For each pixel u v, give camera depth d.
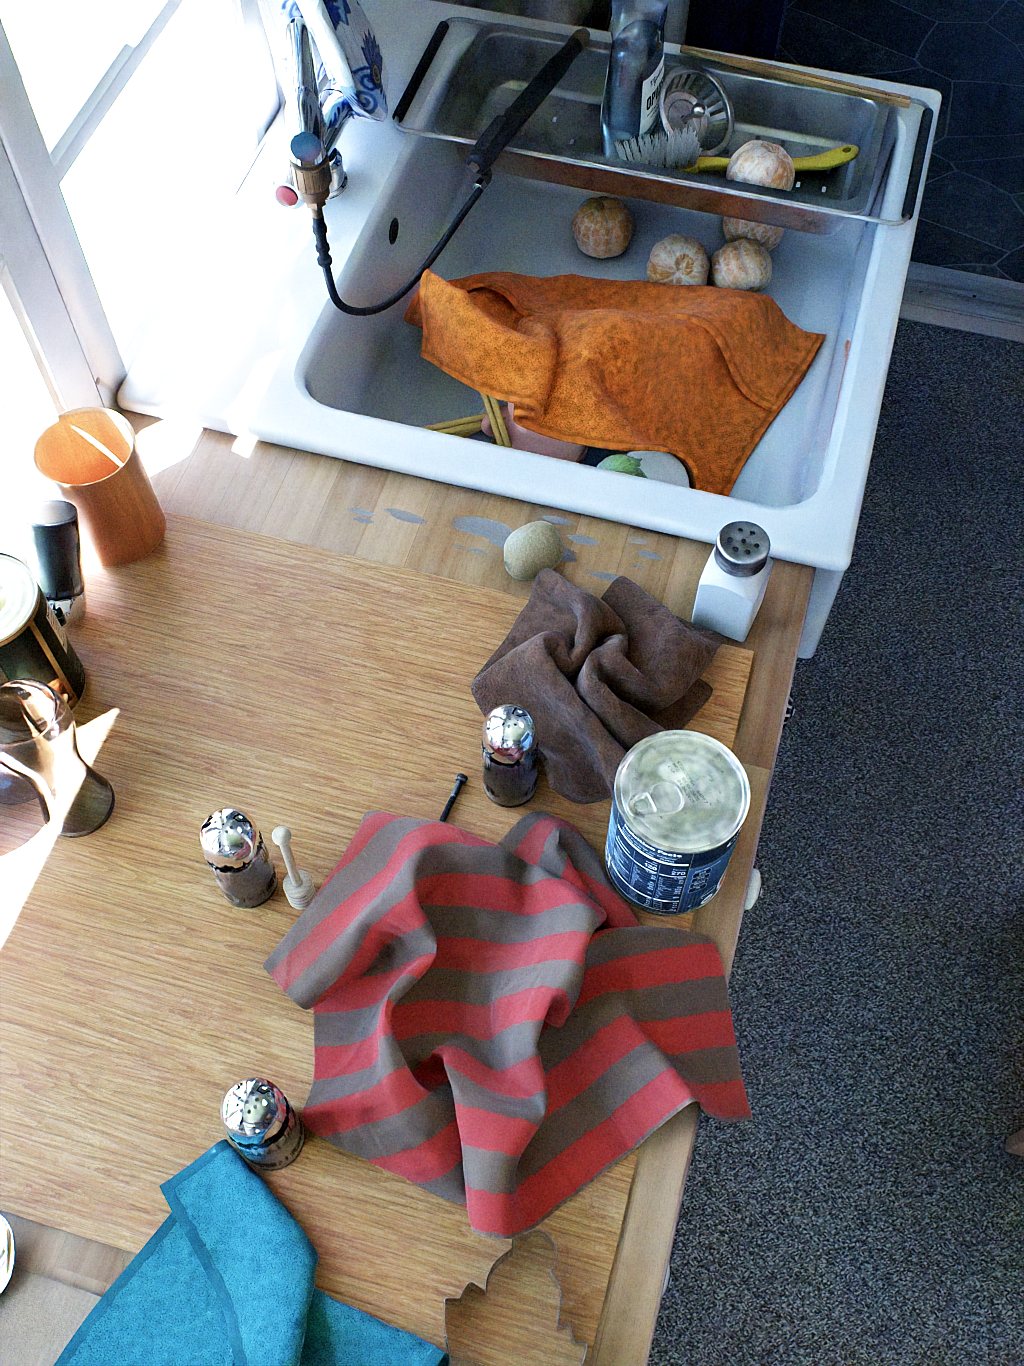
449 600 1.084
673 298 1.413
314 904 0.935
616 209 1.469
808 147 1.433
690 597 1.090
